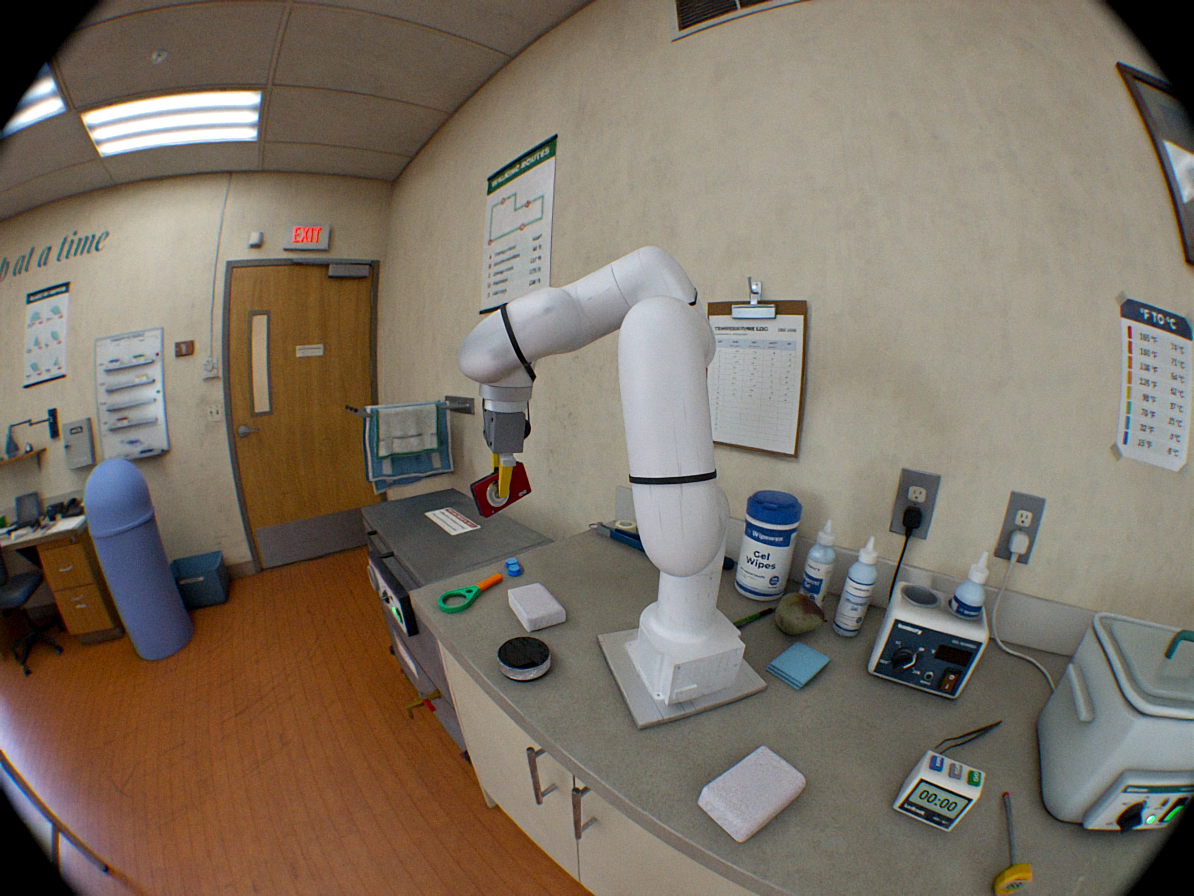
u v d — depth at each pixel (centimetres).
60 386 73.2
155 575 106.7
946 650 36.4
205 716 85.5
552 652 56.2
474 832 81.5
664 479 33.7
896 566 60.2
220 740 79.0
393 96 126.5
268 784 72.5
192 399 159.7
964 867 11.7
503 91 123.0
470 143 145.0
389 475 151.7
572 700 46.4
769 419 76.4
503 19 87.3
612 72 84.9
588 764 36.2
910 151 43.6
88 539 82.9
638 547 91.4
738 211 72.9
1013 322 39.6
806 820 25.7
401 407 144.1
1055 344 34.0
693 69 68.3
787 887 18.5
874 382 61.3
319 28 60.9
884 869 16.6
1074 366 31.7
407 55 98.0
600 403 111.5
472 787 98.9
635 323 32.9
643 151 85.5
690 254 83.6
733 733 39.8
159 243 112.9
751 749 36.9
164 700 79.1
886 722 36.1
